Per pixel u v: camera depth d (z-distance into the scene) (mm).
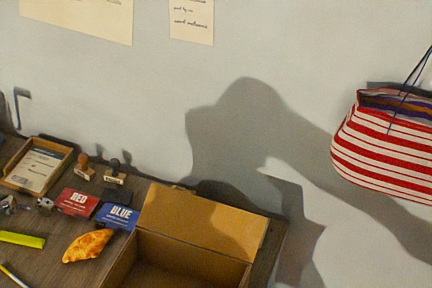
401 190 1425
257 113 1611
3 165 1841
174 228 1556
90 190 1798
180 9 1503
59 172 1813
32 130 1920
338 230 1753
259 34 1476
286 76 1519
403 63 1398
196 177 1809
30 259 1617
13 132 1955
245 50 1514
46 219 1713
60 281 1578
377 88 1403
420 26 1333
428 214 1619
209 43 1533
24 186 1772
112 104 1751
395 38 1369
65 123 1855
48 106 1837
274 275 1947
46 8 1629
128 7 1547
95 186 1810
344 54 1434
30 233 1676
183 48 1568
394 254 1738
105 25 1601
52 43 1694
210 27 1506
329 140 1587
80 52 1680
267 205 1784
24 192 1769
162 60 1610
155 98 1690
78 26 1630
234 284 1572
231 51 1529
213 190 1818
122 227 1687
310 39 1441
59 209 1729
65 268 1607
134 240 1565
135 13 1552
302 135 1605
